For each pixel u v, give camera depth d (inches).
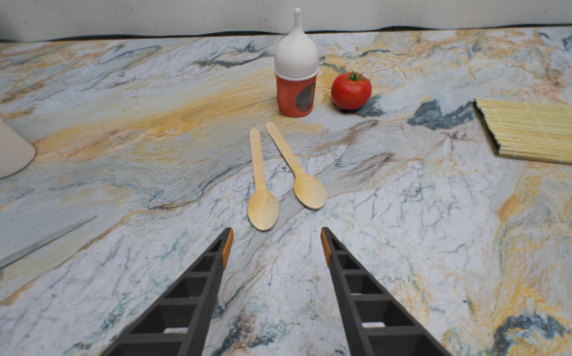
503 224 8.51
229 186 9.81
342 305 4.15
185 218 8.93
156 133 11.96
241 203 9.29
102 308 7.10
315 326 6.70
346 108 12.16
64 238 8.52
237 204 9.26
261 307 7.03
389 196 9.35
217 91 14.21
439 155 10.64
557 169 10.01
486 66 15.37
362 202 9.20
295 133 11.75
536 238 8.16
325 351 6.35
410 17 19.17
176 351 3.28
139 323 3.40
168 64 16.42
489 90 13.70
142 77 15.40
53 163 10.82
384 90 13.91
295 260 7.87
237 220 8.83
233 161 10.67
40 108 13.50
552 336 6.45
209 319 4.03
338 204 9.17
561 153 10.07
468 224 8.54
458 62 15.77
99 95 14.20
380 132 11.67
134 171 10.42
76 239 8.49
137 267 7.83
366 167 10.29
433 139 11.29
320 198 9.09
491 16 18.47
